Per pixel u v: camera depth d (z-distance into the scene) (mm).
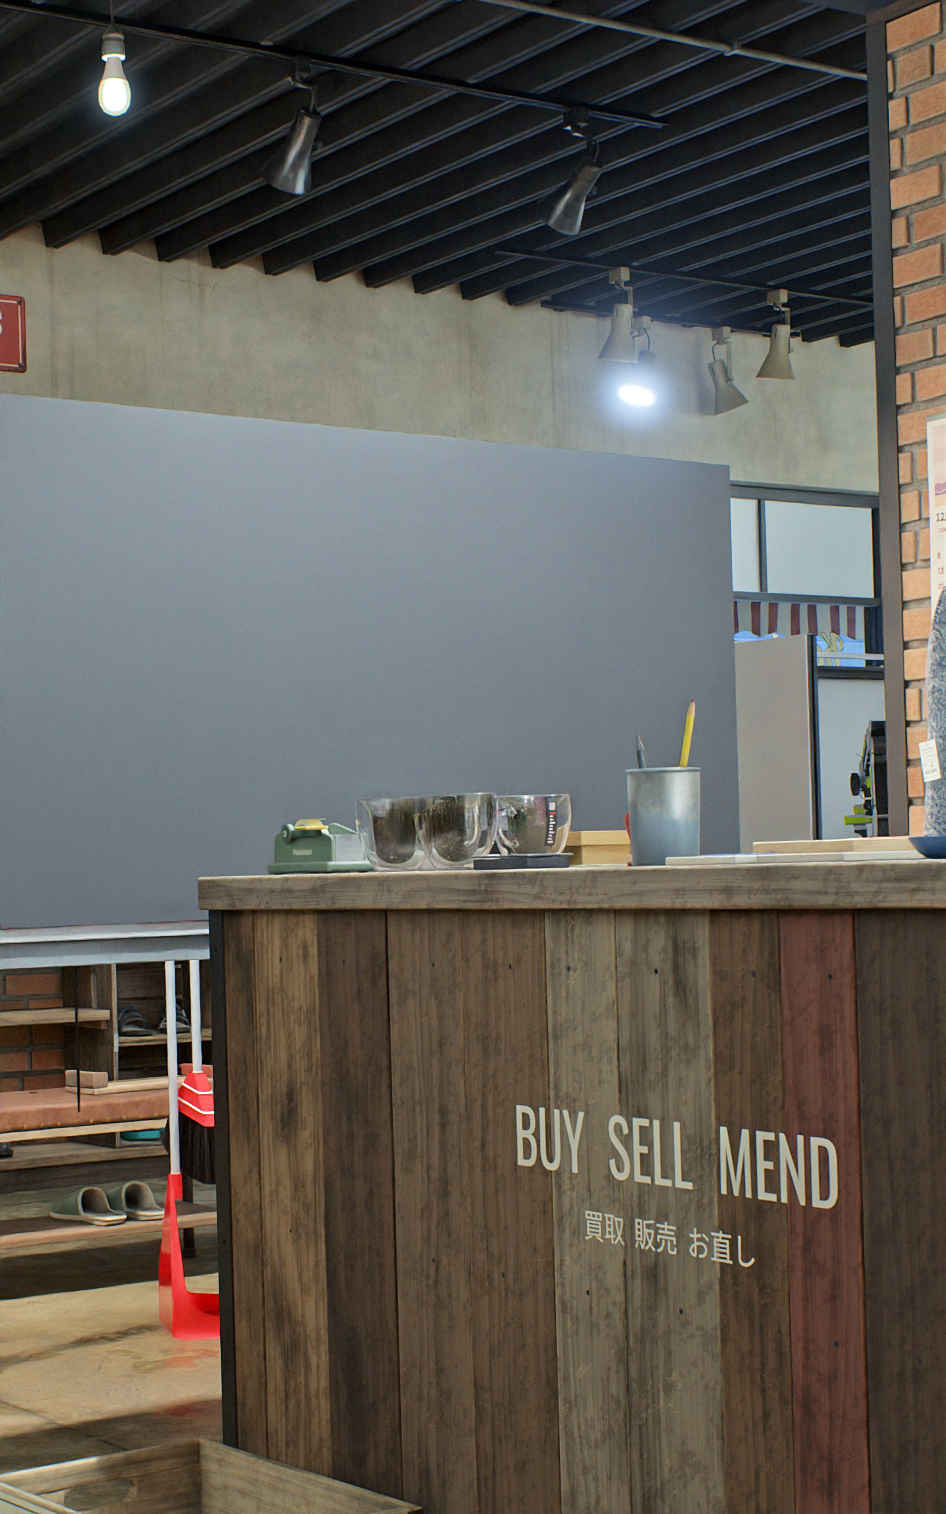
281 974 2920
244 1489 2906
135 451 3186
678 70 6199
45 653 3105
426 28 5993
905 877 2043
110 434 3165
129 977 7836
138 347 7941
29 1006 7693
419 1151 2686
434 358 8573
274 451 3311
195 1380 4505
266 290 8207
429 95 6352
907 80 4924
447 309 8607
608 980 2406
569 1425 2472
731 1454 2270
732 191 7458
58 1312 5246
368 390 8421
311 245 7952
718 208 7526
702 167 7263
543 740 3572
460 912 2614
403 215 7520
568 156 7145
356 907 2741
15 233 7712
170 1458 2959
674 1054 2327
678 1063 2323
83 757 3133
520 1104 2529
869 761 7729
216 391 8095
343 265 8168
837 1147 2145
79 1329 5043
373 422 8429
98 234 7870
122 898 3162
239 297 8150
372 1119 2759
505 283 8429
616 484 3663
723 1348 2277
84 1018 7395
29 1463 3902
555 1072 2479
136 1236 6316
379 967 2740
